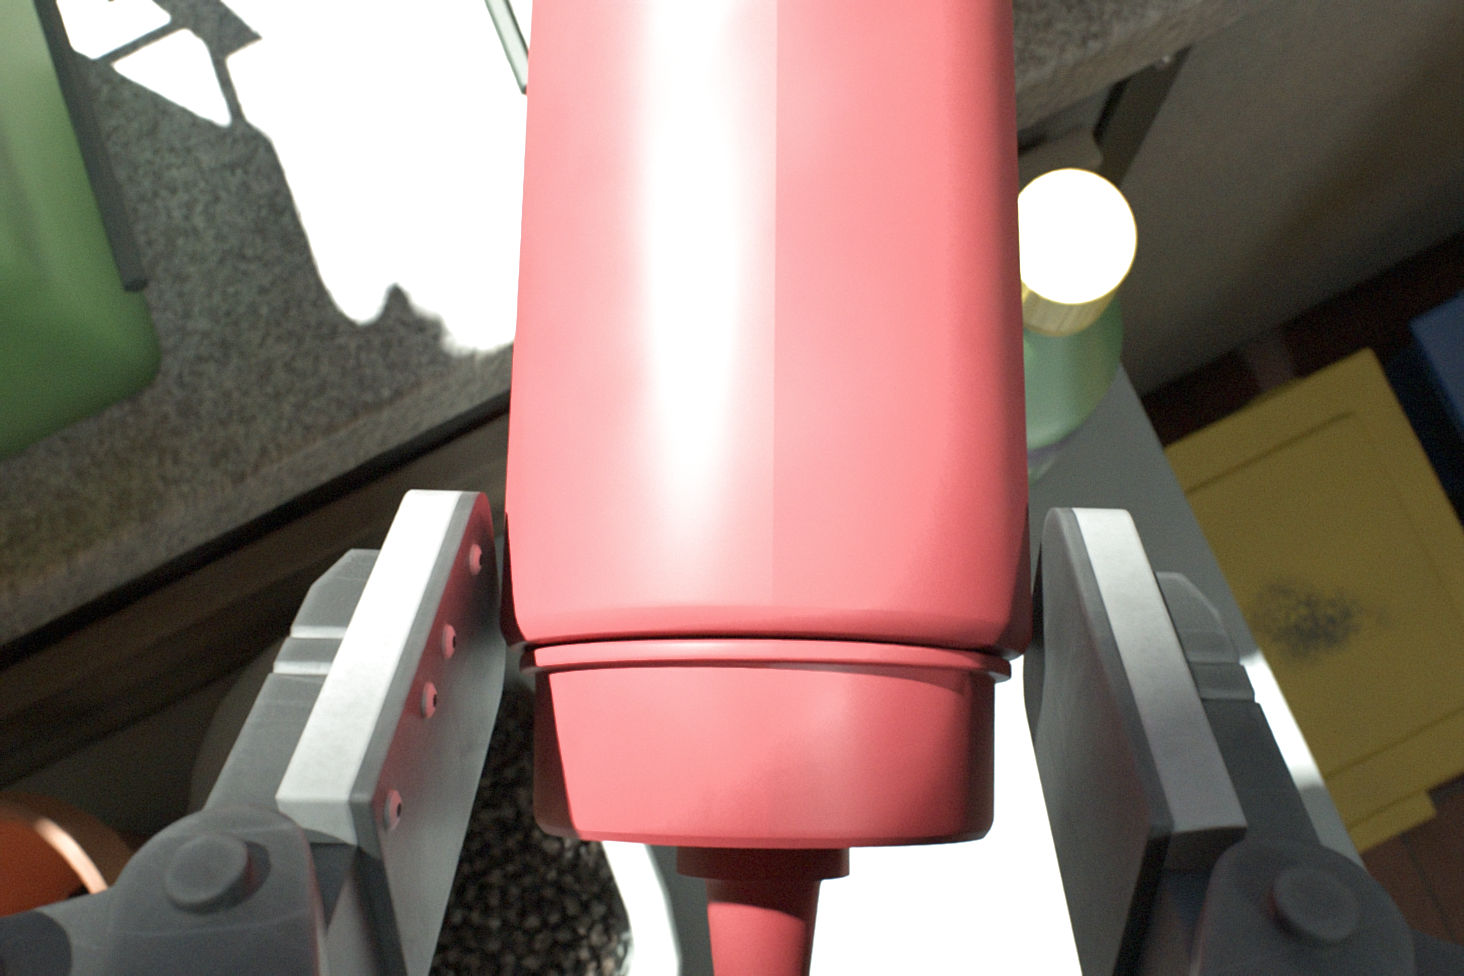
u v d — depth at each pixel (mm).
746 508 96
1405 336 1419
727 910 112
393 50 456
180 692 563
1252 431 1037
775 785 96
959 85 110
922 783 100
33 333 359
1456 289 1425
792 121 103
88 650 484
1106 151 568
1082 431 565
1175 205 738
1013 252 116
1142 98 528
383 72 455
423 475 488
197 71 460
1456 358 1037
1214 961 72
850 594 96
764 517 96
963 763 104
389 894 87
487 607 115
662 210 103
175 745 567
